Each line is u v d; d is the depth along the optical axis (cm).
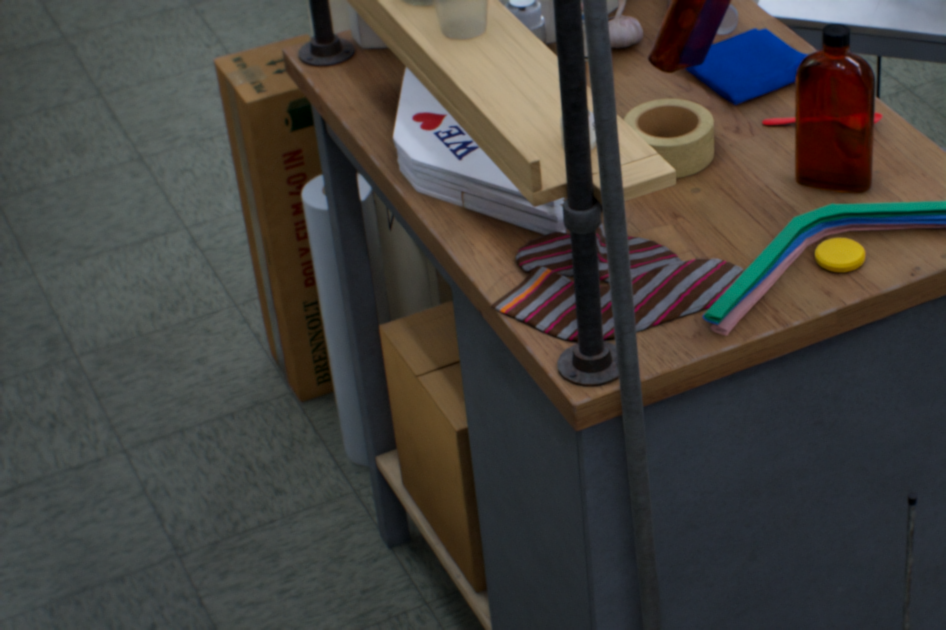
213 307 380.6
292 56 274.6
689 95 263.1
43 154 426.7
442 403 275.6
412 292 336.7
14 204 411.3
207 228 402.2
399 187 247.3
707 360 218.9
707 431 229.1
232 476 341.2
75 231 402.7
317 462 343.5
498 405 244.4
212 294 383.9
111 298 383.9
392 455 313.8
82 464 344.9
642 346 220.1
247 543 327.8
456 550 290.8
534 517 245.6
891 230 236.7
